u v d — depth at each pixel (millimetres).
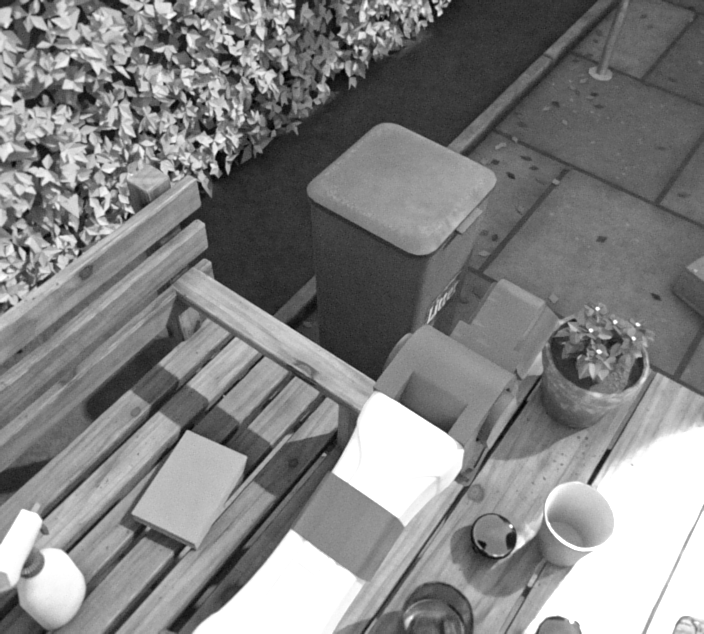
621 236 2275
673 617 871
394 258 1440
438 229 1410
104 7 1660
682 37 2956
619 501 957
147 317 1262
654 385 1067
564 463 987
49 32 1534
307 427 1340
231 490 1255
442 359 460
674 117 2641
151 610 1139
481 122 2513
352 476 432
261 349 1229
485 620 861
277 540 1211
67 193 1766
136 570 1175
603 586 890
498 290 524
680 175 2454
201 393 1376
